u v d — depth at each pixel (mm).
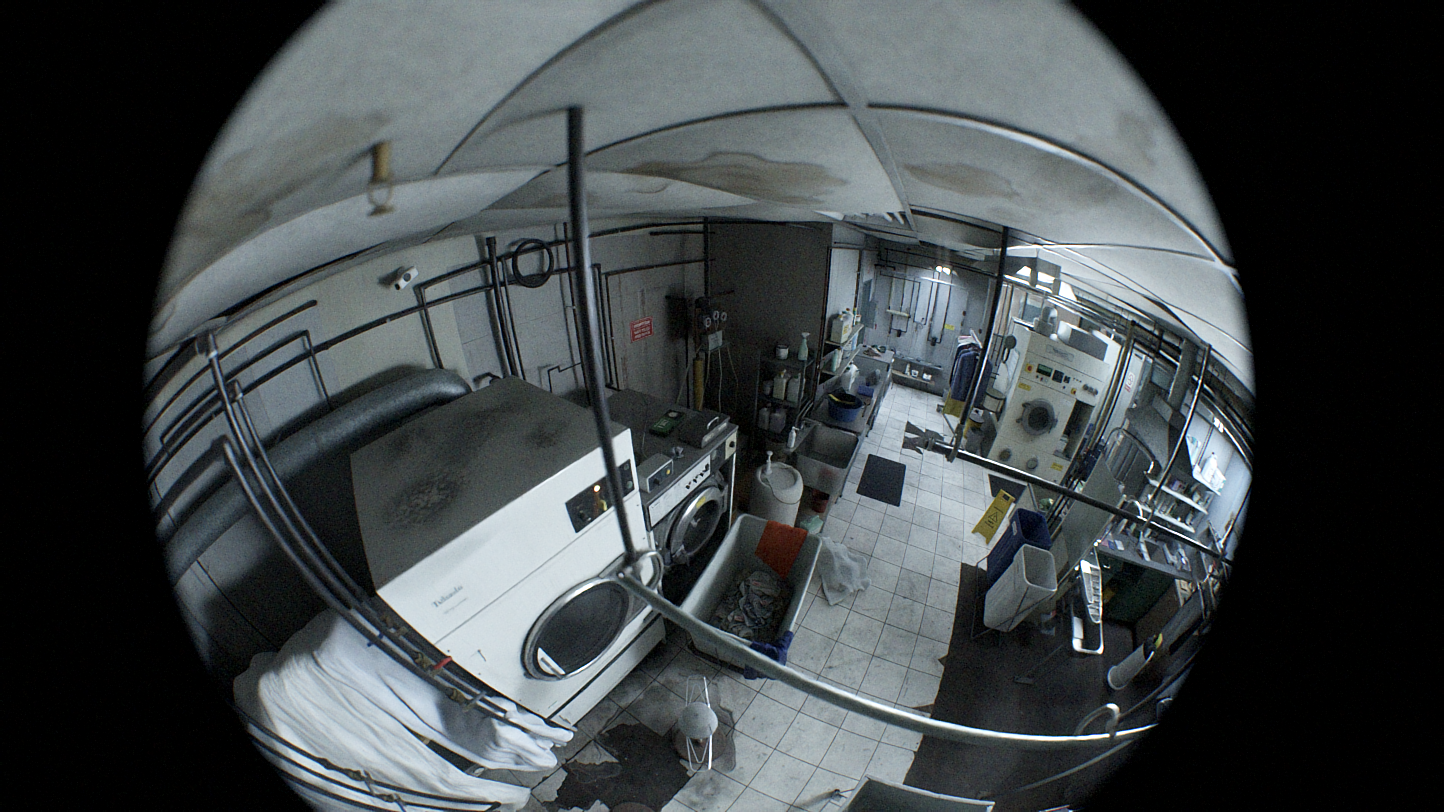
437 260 1474
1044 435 3030
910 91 188
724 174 651
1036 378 2915
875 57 147
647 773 1283
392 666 732
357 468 926
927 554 2720
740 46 167
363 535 659
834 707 1637
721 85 249
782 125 364
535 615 1024
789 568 2267
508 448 1096
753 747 1448
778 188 749
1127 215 126
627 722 1613
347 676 508
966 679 1520
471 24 71
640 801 1086
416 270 1310
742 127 389
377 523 713
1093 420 2871
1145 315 849
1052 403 2839
